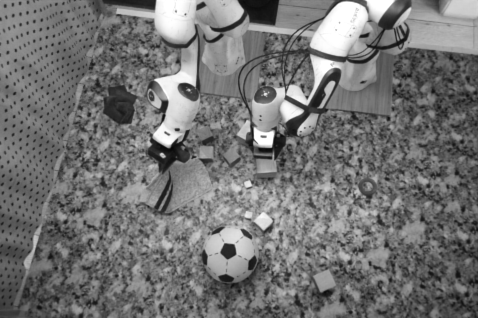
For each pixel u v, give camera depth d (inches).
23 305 62.54
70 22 67.81
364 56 63.29
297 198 66.59
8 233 59.13
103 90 72.90
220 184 67.50
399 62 73.50
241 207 66.31
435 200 66.12
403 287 62.33
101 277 63.53
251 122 56.17
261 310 61.70
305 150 68.99
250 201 66.57
